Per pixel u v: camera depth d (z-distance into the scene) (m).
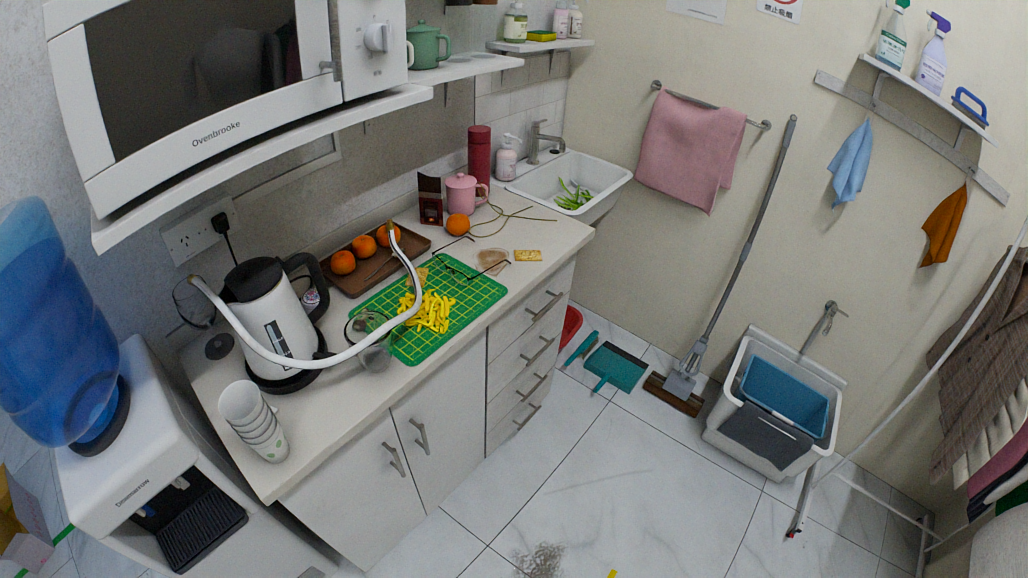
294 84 0.417
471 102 1.198
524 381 1.388
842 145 0.954
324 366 0.663
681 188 1.396
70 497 0.357
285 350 0.681
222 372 0.743
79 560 0.857
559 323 1.391
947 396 0.721
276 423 0.585
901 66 0.627
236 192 0.759
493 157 1.411
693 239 1.559
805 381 1.429
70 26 0.160
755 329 1.522
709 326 1.501
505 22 1.055
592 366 1.833
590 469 1.511
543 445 1.588
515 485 1.460
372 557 1.107
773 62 0.983
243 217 0.802
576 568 1.222
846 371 1.306
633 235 1.745
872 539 1.111
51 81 0.307
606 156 1.623
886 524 1.143
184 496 0.655
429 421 0.982
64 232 0.452
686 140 1.280
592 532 1.321
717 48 1.084
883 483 1.304
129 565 0.951
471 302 0.921
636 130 1.471
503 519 1.359
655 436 1.614
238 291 0.602
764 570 1.135
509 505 1.400
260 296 0.608
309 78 0.431
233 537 0.683
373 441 0.824
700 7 1.029
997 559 0.288
